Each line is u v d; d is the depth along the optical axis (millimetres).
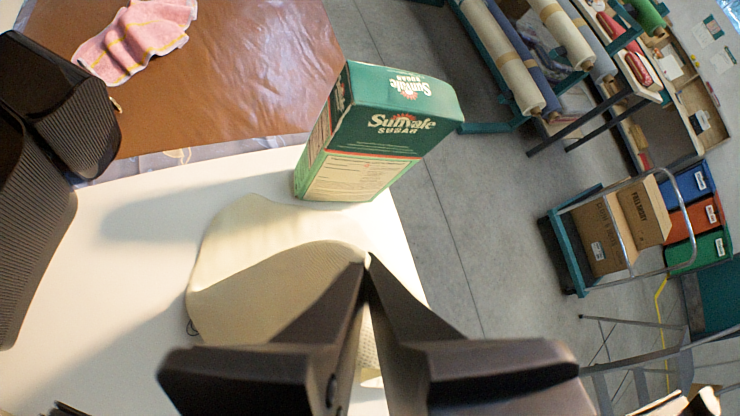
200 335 269
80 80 176
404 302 87
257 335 205
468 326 1412
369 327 125
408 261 376
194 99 340
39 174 172
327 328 76
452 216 1582
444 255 1489
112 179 278
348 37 1753
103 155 258
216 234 299
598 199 1547
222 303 232
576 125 1627
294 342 70
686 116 2049
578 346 1656
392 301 87
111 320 239
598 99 3055
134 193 285
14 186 144
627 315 1987
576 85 2873
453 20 2281
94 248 252
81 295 232
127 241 268
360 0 1935
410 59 1881
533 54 1815
